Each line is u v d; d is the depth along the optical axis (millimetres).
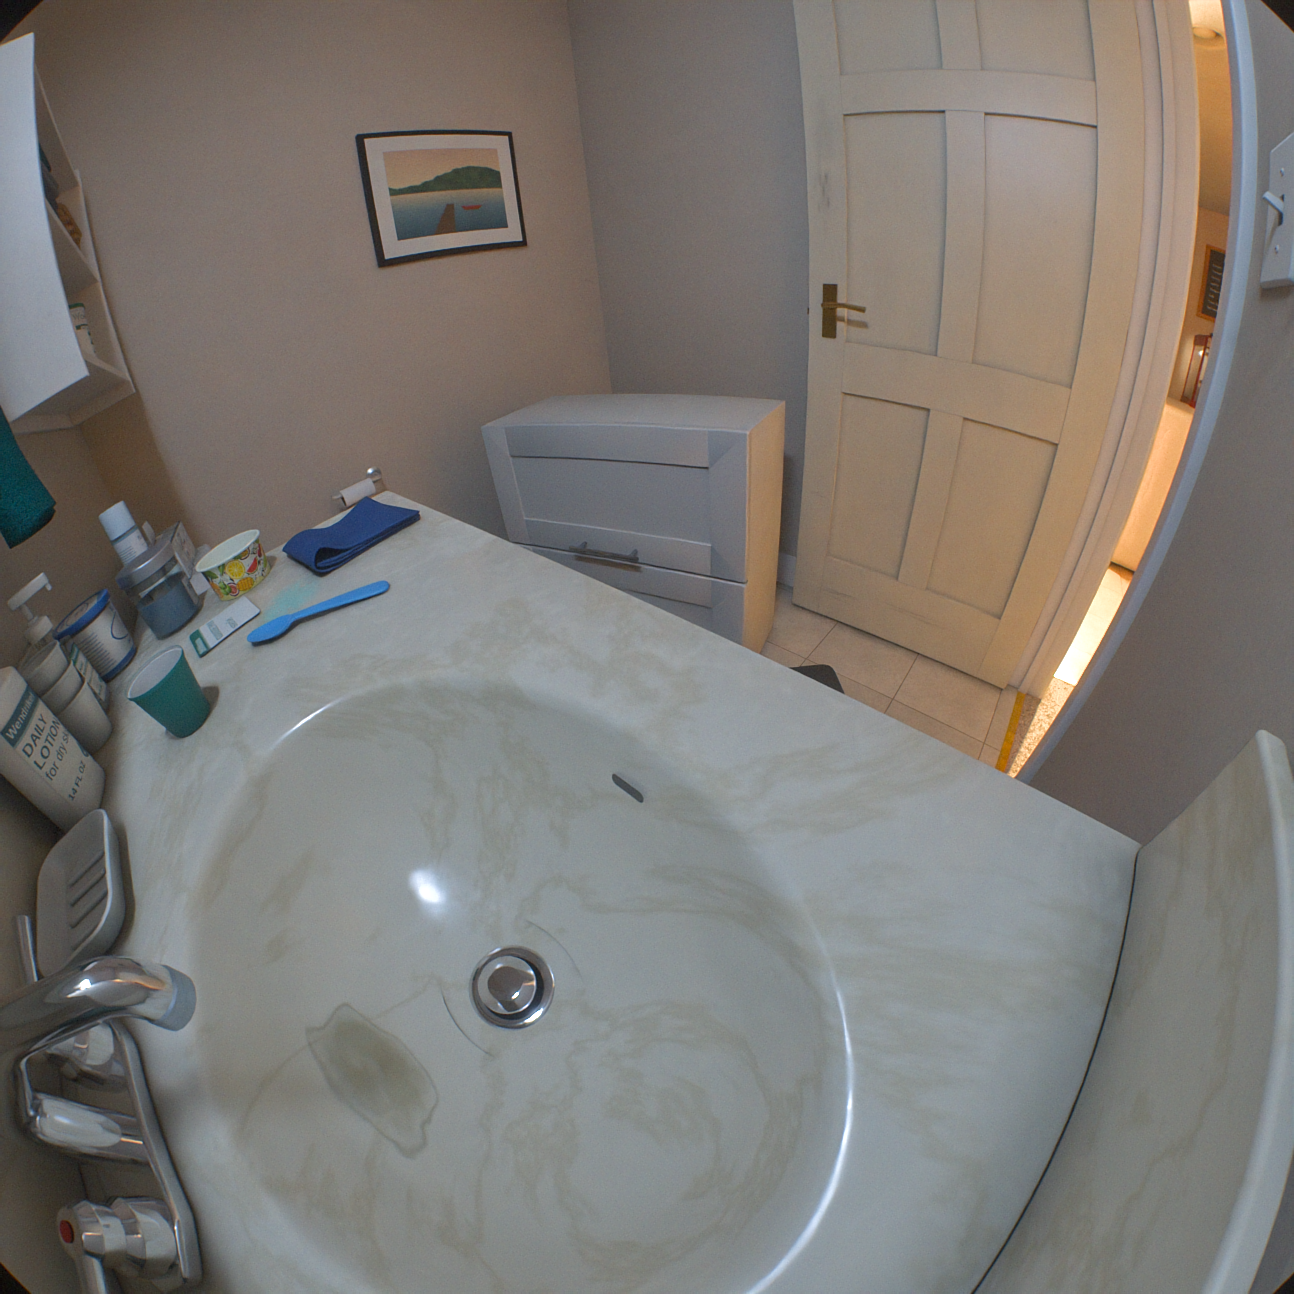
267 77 448
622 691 291
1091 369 703
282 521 1154
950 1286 54
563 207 1305
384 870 313
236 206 634
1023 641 1182
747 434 928
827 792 225
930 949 159
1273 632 122
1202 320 1693
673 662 307
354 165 783
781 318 1248
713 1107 176
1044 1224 55
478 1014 257
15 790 170
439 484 1511
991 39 346
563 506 1284
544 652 326
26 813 173
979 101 473
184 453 855
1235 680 151
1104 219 484
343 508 1289
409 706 325
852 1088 124
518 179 1137
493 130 973
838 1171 101
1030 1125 93
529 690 303
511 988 262
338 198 814
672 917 266
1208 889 94
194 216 568
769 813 220
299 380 1018
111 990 71
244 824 245
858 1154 104
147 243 516
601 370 1796
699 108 910
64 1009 55
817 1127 120
